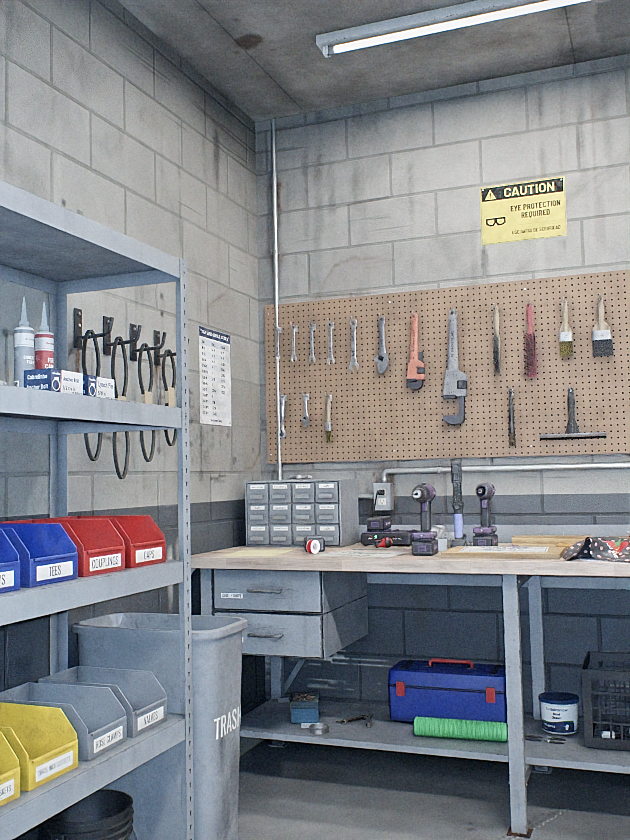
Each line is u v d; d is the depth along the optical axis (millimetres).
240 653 2647
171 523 3284
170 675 2511
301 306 4012
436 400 3758
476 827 2932
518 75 3729
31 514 2547
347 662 3861
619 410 3485
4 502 2443
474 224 3763
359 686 3834
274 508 3677
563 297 3523
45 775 1917
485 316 3701
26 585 1901
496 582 3577
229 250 3853
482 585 3597
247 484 3725
